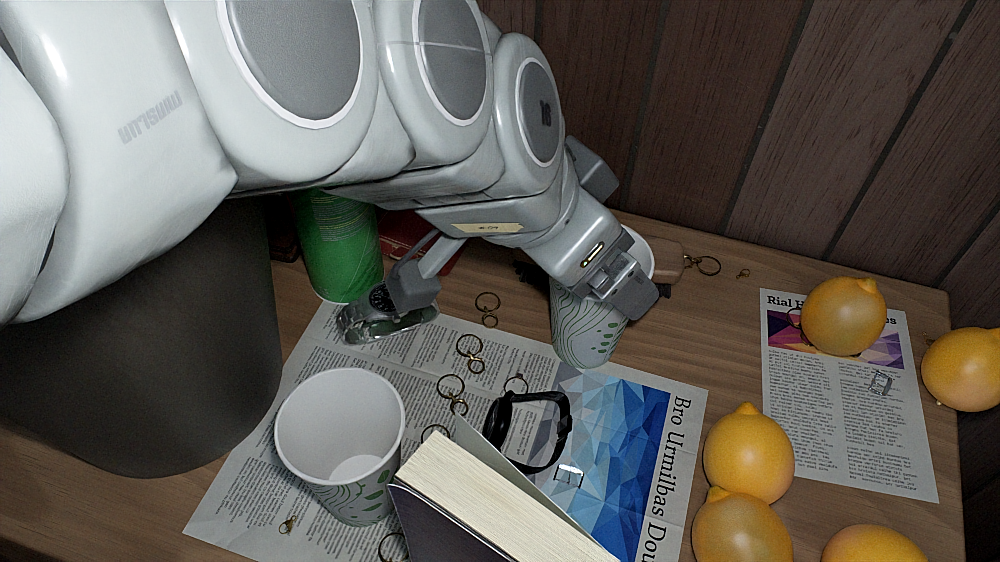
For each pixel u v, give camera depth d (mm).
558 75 624
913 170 582
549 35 597
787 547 460
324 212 548
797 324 631
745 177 643
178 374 448
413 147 241
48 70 123
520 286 653
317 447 504
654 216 711
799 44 535
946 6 483
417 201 350
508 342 615
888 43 514
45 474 537
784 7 518
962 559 509
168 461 514
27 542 507
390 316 578
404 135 234
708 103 597
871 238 646
